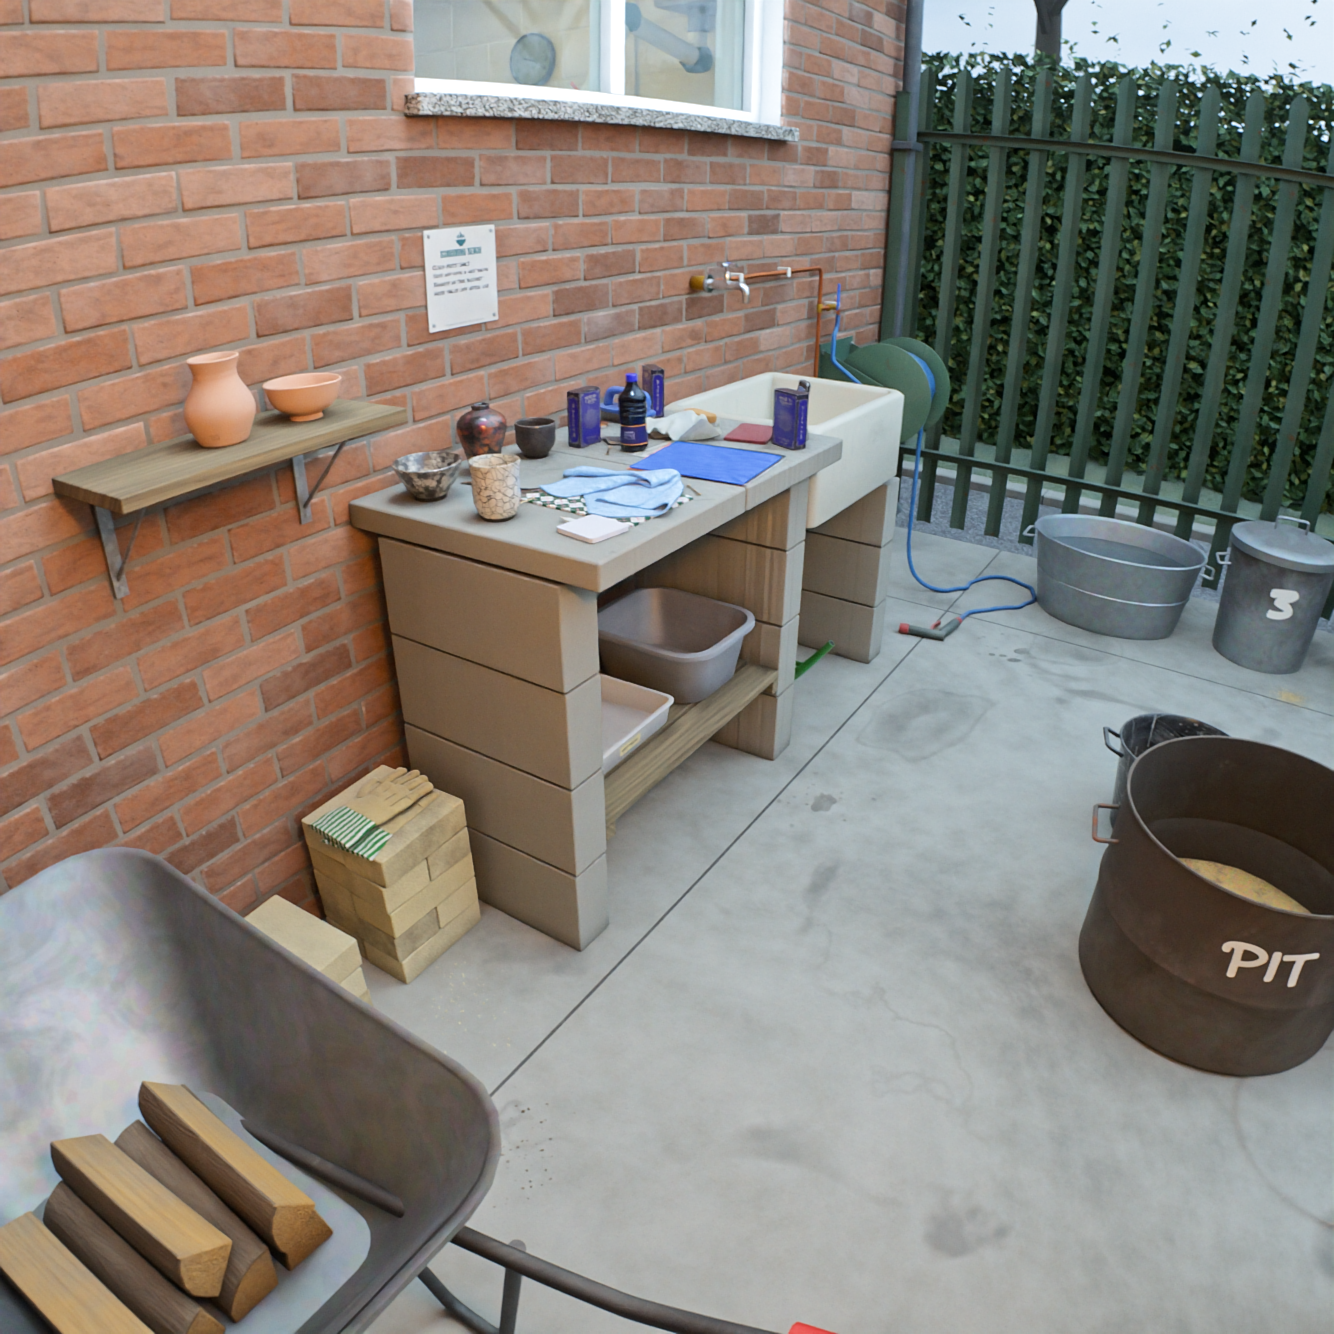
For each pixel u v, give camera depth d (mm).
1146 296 3228
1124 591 3133
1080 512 4452
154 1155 1016
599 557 1480
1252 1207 1359
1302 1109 1522
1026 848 2222
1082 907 2035
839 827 2295
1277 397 4518
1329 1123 1487
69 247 1135
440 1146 988
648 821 2309
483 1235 980
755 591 2343
